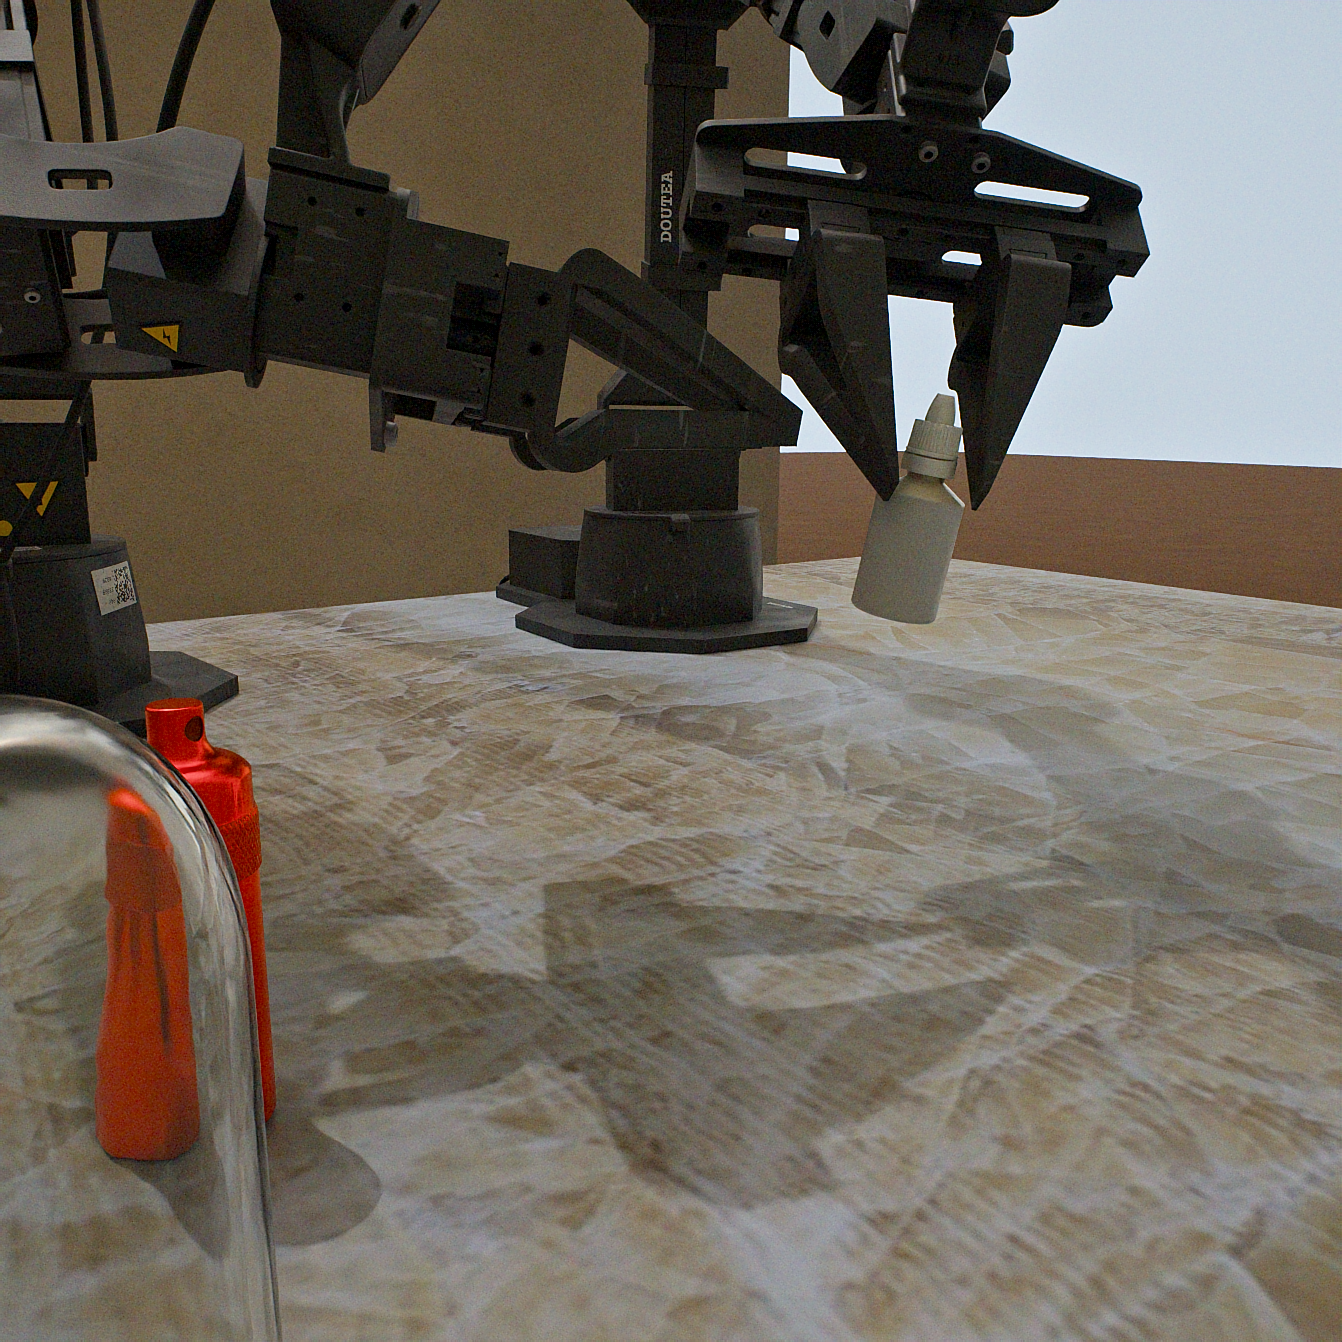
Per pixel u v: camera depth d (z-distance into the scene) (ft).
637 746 1.727
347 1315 0.629
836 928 1.118
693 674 2.212
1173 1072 0.873
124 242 0.943
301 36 0.948
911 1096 0.840
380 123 6.324
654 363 1.152
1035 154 1.203
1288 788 1.556
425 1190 0.733
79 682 1.787
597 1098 0.835
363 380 6.524
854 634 2.637
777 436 1.054
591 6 6.936
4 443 1.790
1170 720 1.906
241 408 6.160
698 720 1.878
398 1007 0.960
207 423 6.072
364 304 0.981
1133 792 1.534
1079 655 2.427
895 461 1.105
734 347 8.019
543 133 6.900
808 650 2.451
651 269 2.494
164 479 5.995
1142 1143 0.787
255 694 2.021
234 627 2.648
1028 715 1.930
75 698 1.787
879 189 1.244
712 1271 0.665
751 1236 0.694
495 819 1.409
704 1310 0.636
